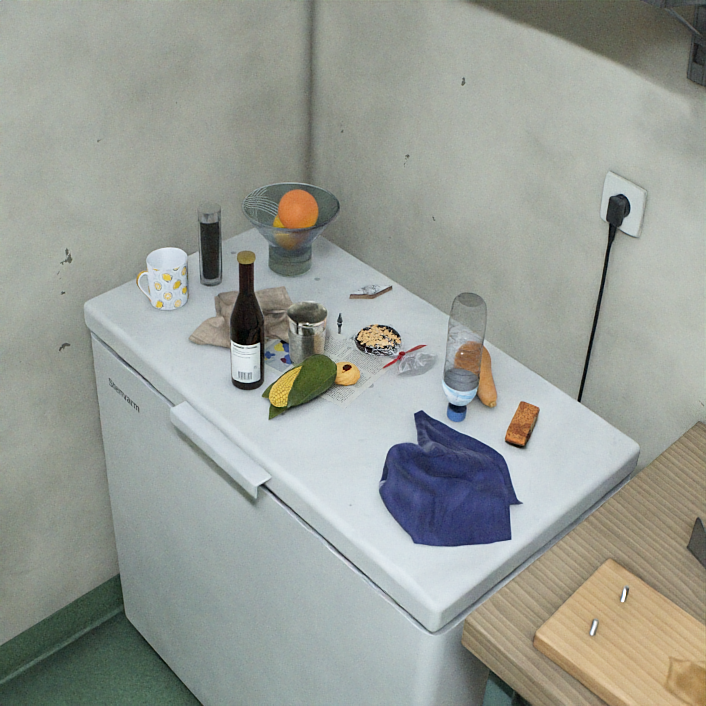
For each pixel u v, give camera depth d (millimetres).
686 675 1256
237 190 2165
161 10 1790
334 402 1737
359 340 1847
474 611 1371
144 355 1829
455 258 2033
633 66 1503
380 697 1642
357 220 2224
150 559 2191
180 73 1901
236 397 1740
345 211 2243
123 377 1938
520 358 2003
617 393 1835
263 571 1790
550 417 1729
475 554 1491
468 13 1726
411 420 1709
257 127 2112
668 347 1696
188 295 1969
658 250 1629
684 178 1523
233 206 2181
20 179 1772
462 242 1999
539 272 1870
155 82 1872
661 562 1444
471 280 2023
